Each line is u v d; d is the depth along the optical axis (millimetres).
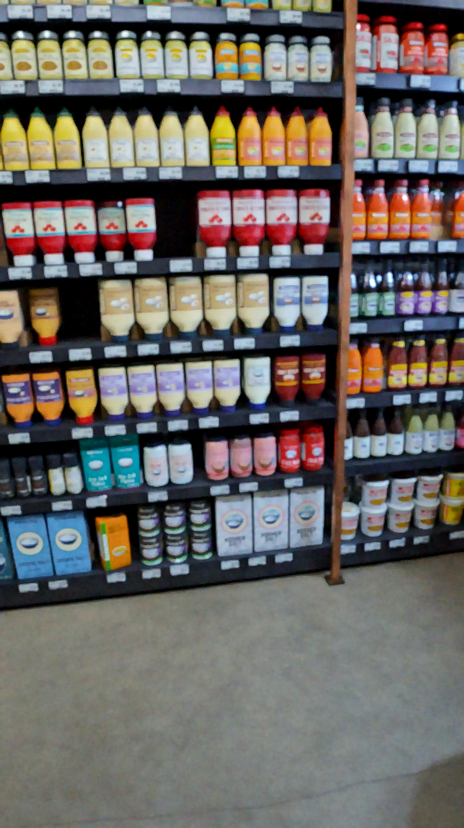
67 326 1959
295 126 1512
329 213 1770
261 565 1924
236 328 1732
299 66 1462
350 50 1399
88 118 1423
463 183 1653
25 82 1348
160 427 1703
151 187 1683
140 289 1584
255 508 1878
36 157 1425
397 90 1548
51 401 1635
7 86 1337
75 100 1452
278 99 1524
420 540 2001
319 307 1688
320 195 1583
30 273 1487
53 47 1352
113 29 1406
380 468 1887
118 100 1474
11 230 1471
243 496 1849
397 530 2021
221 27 1424
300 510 1907
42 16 1310
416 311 1763
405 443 1933
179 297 1607
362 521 2012
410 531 2026
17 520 1735
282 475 1846
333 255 1628
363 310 1724
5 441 1632
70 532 1780
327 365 2178
